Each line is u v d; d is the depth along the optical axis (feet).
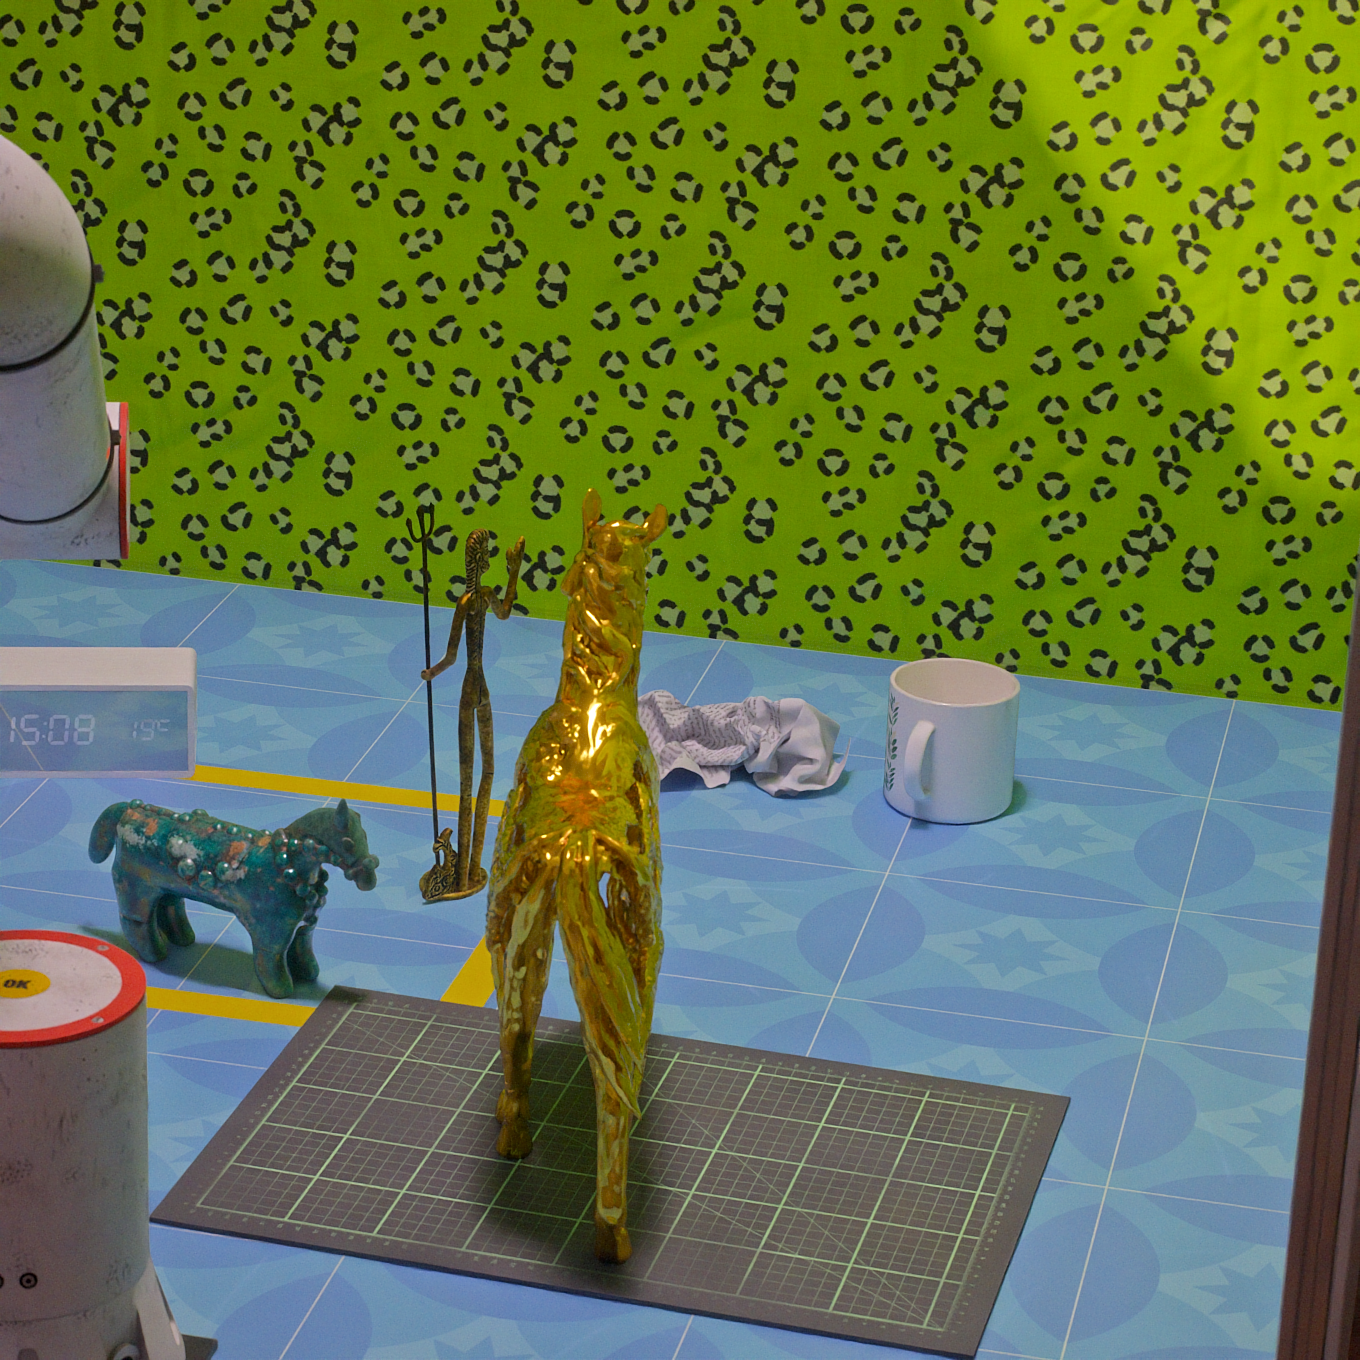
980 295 9.304
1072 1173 7.259
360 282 9.637
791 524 9.606
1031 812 8.819
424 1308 6.723
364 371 9.715
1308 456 9.263
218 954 7.979
